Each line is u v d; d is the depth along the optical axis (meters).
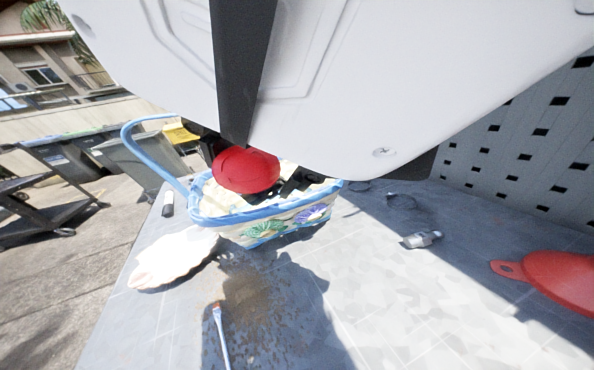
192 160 3.456
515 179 0.247
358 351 0.149
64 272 1.338
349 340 0.156
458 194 0.295
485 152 0.261
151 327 0.193
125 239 1.576
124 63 0.051
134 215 1.929
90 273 1.284
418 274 0.195
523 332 0.143
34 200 2.939
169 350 0.172
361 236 0.253
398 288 0.186
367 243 0.241
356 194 0.343
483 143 0.242
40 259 1.529
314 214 0.224
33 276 1.356
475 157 0.258
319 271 0.217
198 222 0.182
